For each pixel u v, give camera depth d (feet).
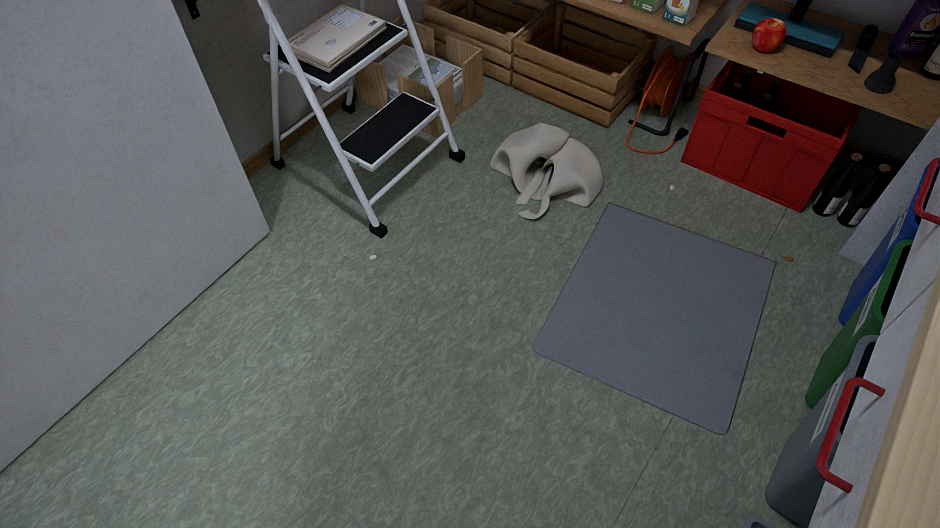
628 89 6.970
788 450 4.448
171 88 4.476
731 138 6.152
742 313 5.505
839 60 5.404
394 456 4.756
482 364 5.230
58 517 4.512
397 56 7.382
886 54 5.448
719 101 5.938
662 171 6.614
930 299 2.161
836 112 6.291
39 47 3.616
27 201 3.956
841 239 6.010
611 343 5.336
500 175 6.609
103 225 4.502
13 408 4.543
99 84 4.015
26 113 3.716
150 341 5.411
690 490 4.571
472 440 4.826
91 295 4.682
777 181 6.142
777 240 6.013
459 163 6.730
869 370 2.537
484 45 7.299
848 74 5.281
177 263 5.274
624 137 6.952
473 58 6.848
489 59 7.401
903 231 4.478
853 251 5.776
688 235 6.064
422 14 7.865
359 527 4.443
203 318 5.550
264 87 6.278
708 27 6.682
